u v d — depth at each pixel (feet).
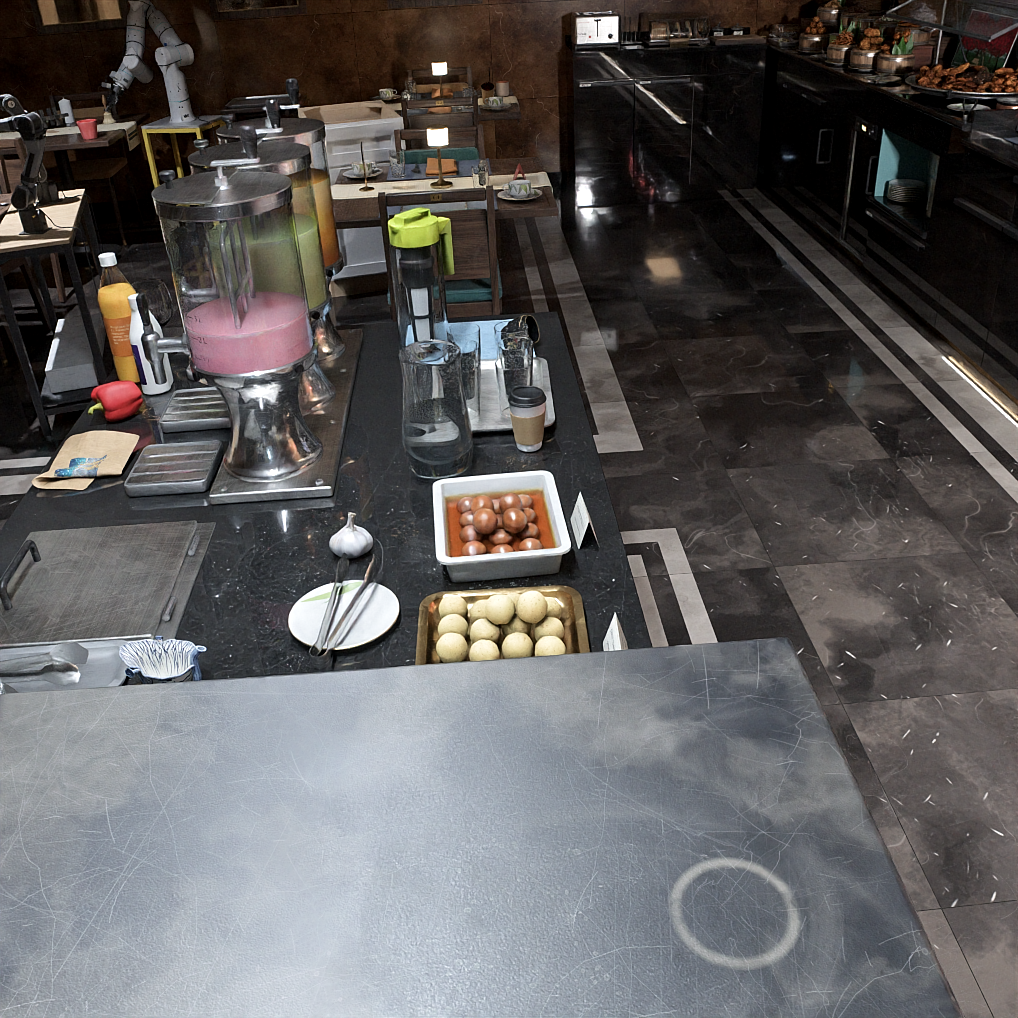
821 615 8.963
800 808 1.654
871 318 15.104
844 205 17.271
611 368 13.862
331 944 1.470
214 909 1.530
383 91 19.447
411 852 1.612
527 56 21.423
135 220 22.113
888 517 10.306
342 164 15.573
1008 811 6.949
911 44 15.793
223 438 5.980
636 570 9.691
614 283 16.923
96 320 14.130
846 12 18.757
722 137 21.268
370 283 17.008
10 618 4.422
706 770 1.737
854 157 16.767
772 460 11.441
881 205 15.517
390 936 1.478
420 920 1.500
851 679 8.217
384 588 4.511
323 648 4.162
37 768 1.803
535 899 1.525
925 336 14.422
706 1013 1.351
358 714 1.896
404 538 4.945
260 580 4.685
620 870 1.564
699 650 2.015
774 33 20.955
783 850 1.582
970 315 13.093
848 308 15.500
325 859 1.606
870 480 10.965
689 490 10.944
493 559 4.473
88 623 4.368
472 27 21.038
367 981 1.415
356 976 1.423
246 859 1.611
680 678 1.945
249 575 4.725
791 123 19.618
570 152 22.003
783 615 8.989
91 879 1.585
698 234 19.200
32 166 11.444
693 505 10.673
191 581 4.684
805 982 1.383
